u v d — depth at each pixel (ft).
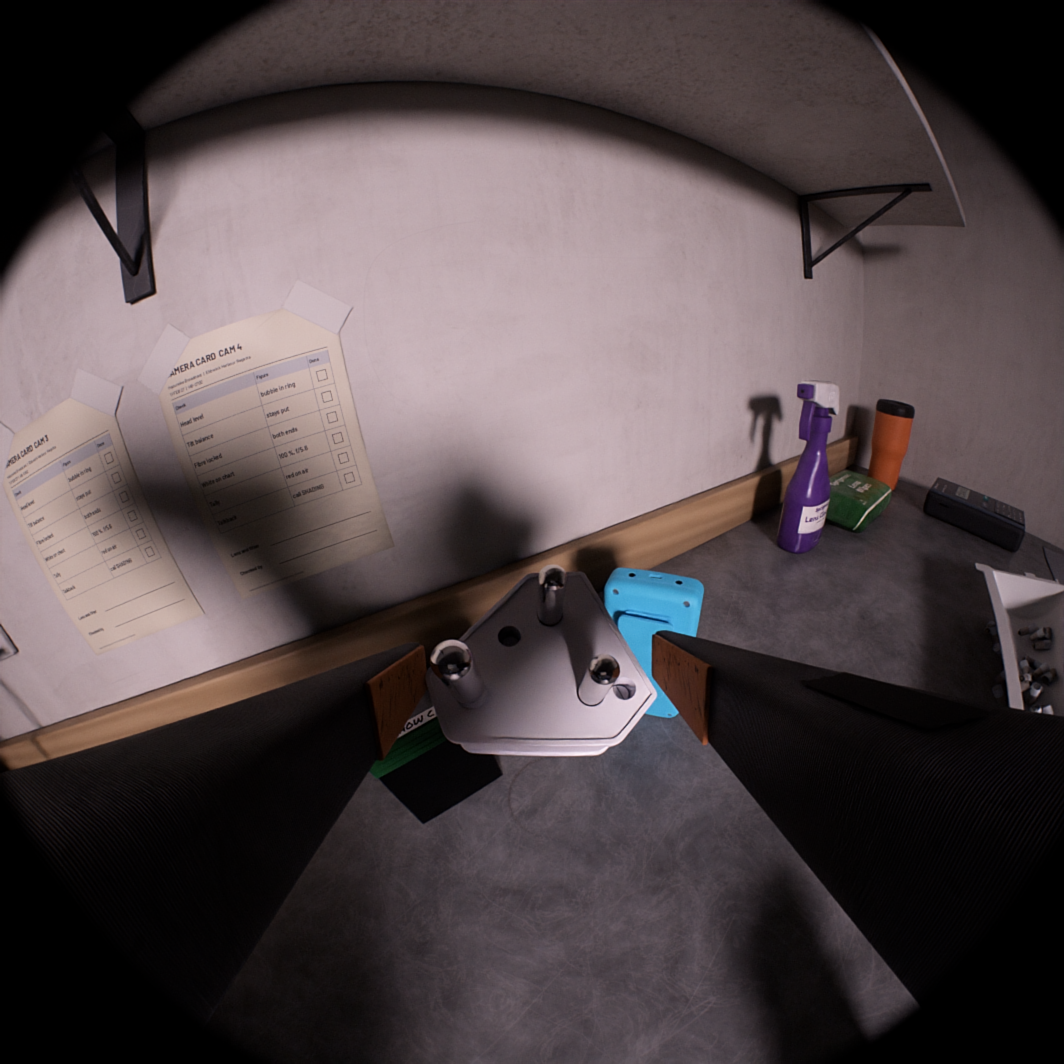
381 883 0.550
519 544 1.226
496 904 0.523
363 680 0.205
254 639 0.900
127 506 0.596
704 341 1.264
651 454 1.349
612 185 0.860
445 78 0.506
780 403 1.647
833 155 0.732
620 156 0.821
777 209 1.167
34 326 0.289
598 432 1.202
